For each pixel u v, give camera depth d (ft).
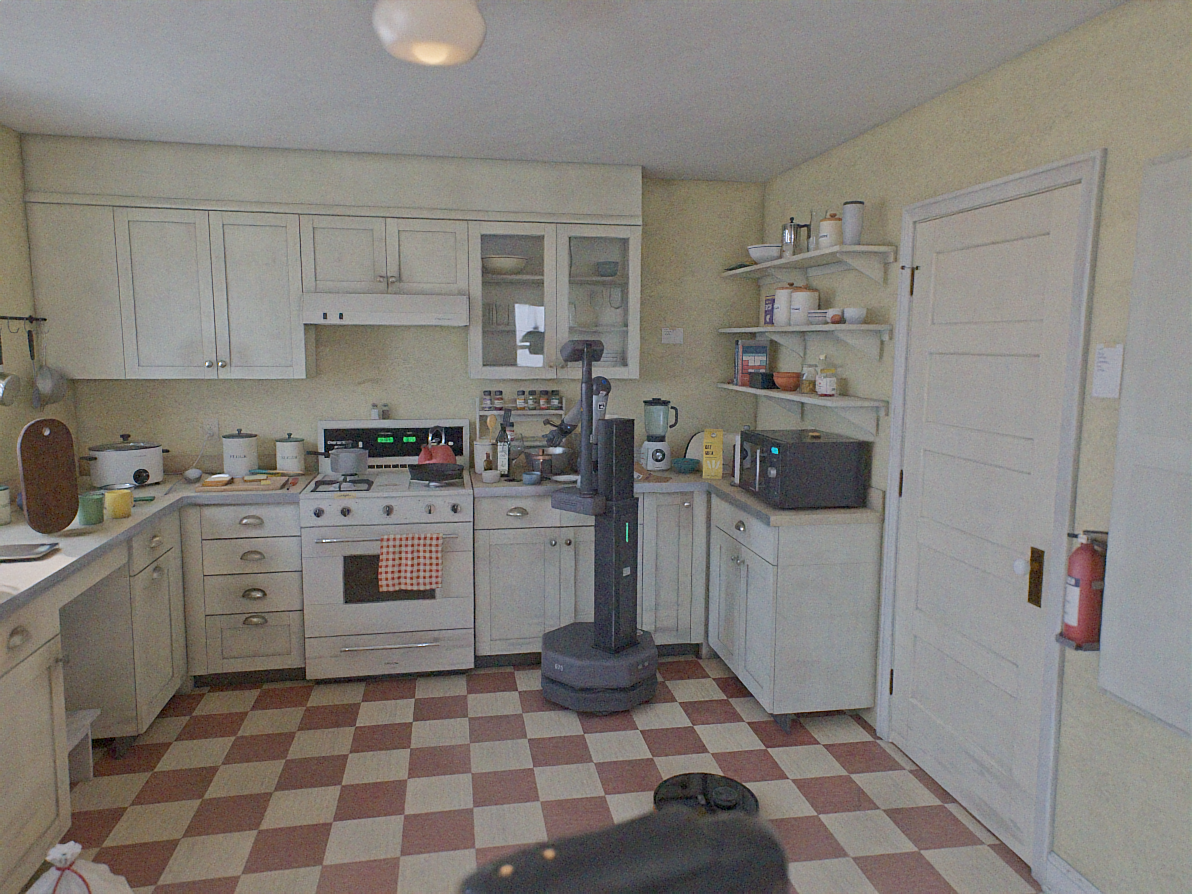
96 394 13.550
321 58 8.557
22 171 12.067
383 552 12.270
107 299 12.421
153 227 12.426
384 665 12.705
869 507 11.322
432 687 12.642
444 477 12.711
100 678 10.398
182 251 12.532
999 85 8.723
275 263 12.772
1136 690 6.780
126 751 10.738
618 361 14.896
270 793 9.752
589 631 12.674
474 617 13.153
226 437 13.332
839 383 12.247
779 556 10.891
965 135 9.276
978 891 8.145
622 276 14.719
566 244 13.470
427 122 10.991
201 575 12.218
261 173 12.608
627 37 7.867
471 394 14.580
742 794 9.269
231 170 12.533
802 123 10.943
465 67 8.764
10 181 11.734
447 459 13.705
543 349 14.636
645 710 11.897
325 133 11.664
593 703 11.597
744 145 12.164
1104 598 7.157
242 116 10.851
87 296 12.371
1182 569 6.335
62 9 7.462
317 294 12.676
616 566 11.684
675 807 3.058
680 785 9.437
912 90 9.537
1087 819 7.714
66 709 10.376
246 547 12.273
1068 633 7.474
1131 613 6.799
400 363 14.306
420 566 12.408
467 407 14.596
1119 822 7.358
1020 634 8.520
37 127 11.695
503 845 8.755
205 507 12.105
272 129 11.494
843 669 11.255
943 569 9.862
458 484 13.220
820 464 11.113
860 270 10.833
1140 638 6.721
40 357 12.367
